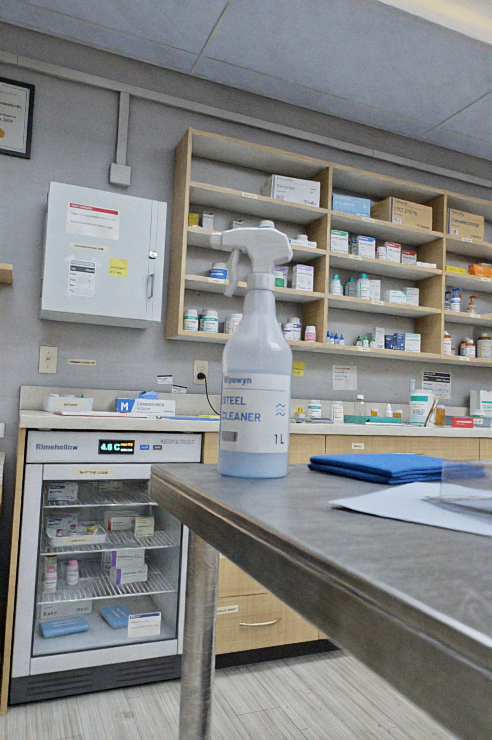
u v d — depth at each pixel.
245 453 0.623
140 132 2.521
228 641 1.960
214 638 0.674
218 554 0.681
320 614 0.316
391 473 0.617
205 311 2.507
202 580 0.665
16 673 1.698
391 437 2.270
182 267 2.347
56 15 2.255
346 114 2.927
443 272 2.912
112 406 2.403
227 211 2.668
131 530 1.860
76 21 2.286
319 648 2.192
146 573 1.874
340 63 2.496
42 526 1.750
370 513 0.449
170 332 2.445
